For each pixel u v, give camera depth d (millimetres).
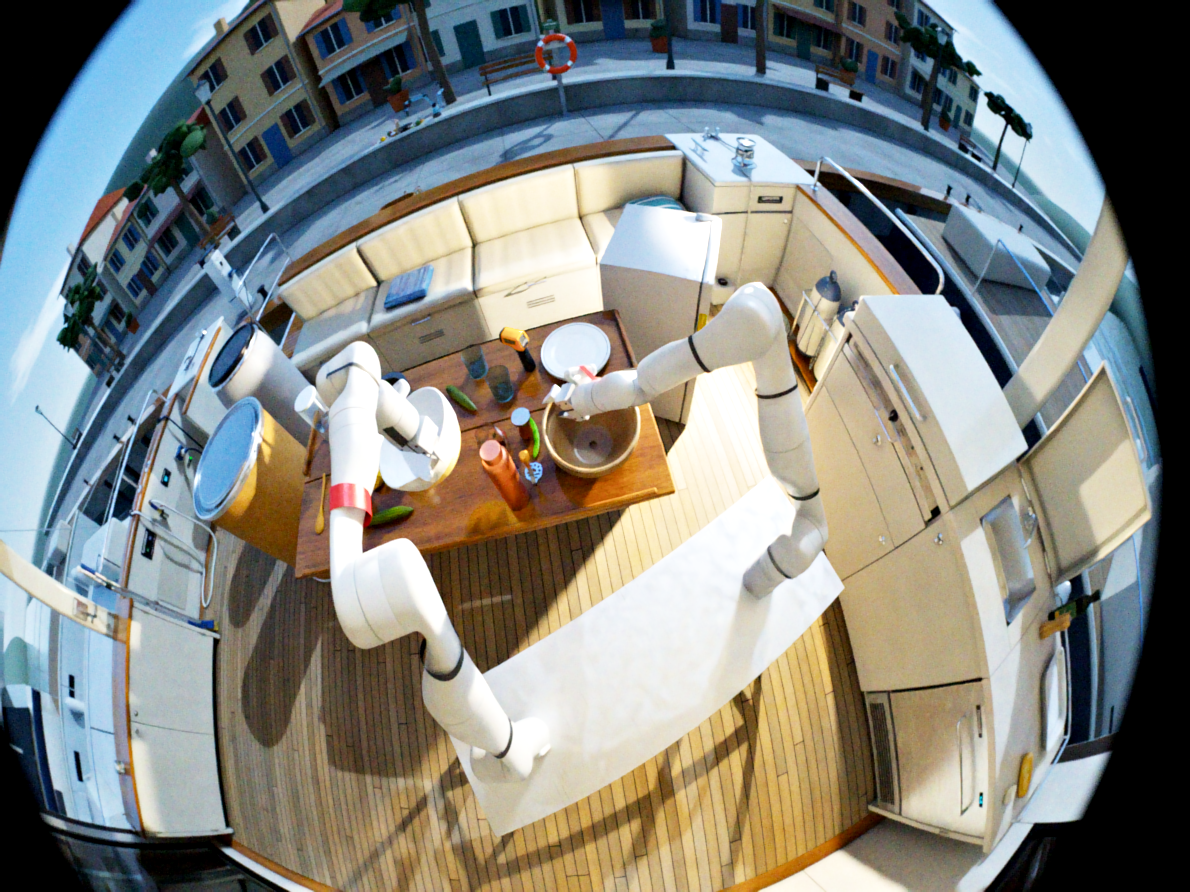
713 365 549
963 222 1470
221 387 1468
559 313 2314
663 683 848
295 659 1723
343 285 2176
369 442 433
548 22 3260
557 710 860
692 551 974
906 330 827
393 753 1463
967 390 699
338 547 361
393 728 1518
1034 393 532
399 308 2064
